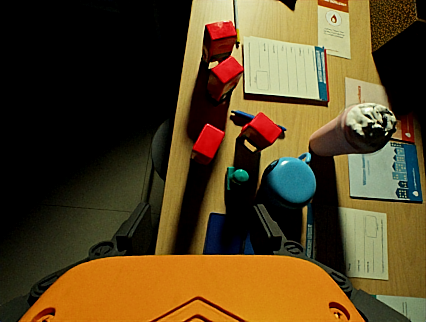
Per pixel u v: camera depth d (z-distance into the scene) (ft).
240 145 1.434
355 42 1.798
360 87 1.709
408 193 1.612
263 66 1.548
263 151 1.458
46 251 3.170
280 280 0.214
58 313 0.174
